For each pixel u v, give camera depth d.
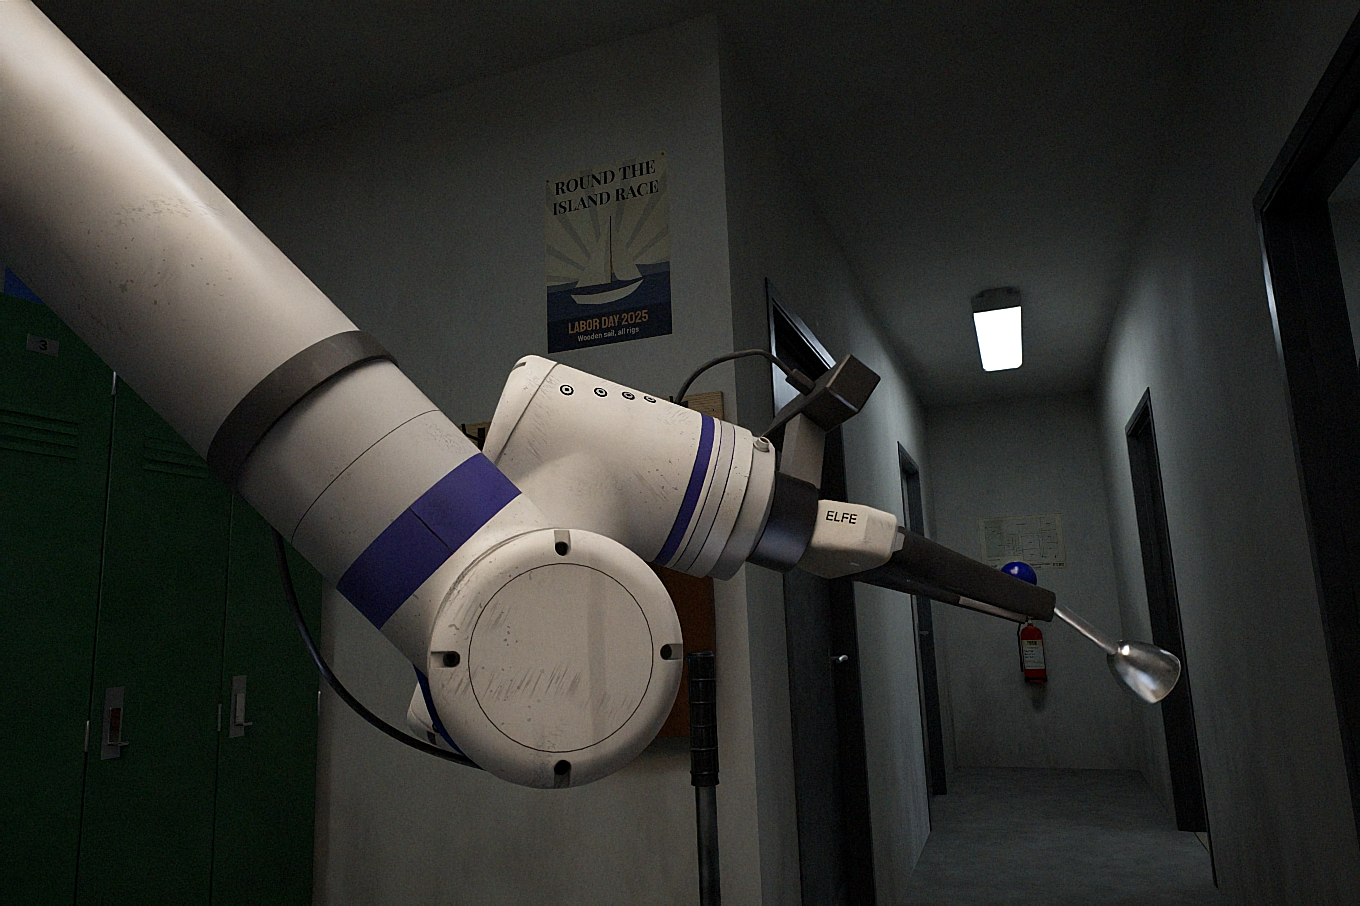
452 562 0.354
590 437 0.504
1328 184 1.919
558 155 2.383
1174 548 3.730
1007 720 6.407
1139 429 4.642
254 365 0.349
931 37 2.410
